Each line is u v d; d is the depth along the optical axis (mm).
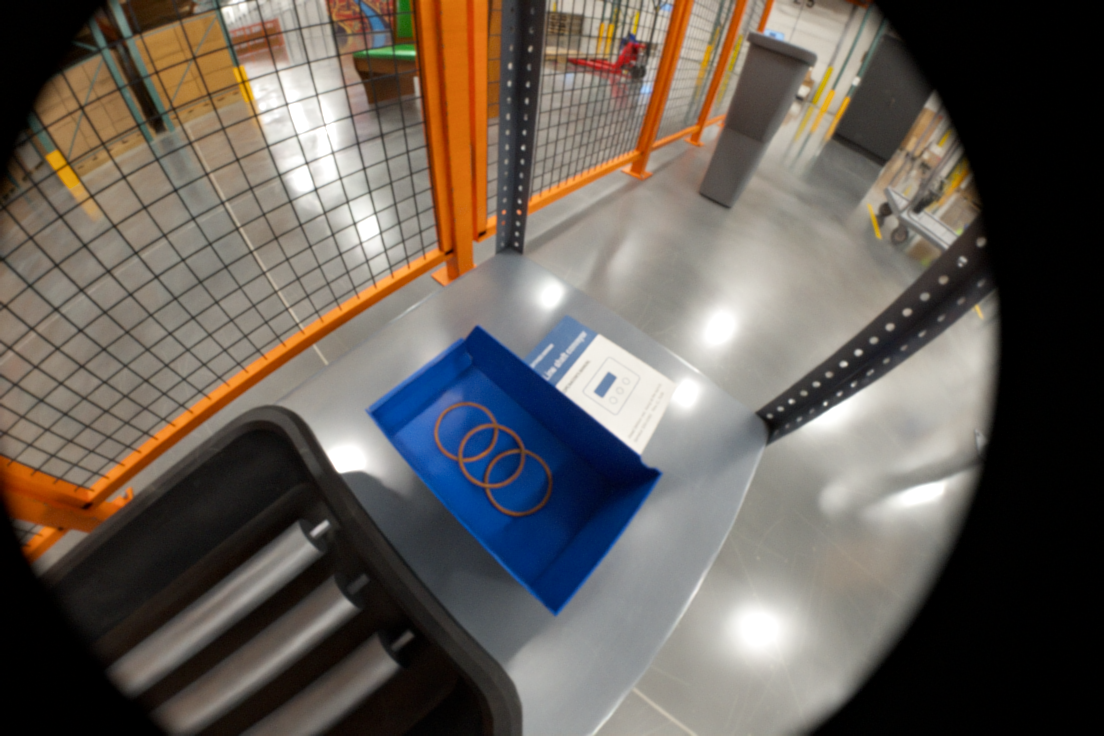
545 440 411
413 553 329
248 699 206
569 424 370
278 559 271
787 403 378
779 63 788
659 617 278
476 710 179
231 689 185
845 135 2905
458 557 328
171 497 239
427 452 400
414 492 372
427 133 588
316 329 672
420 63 478
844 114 2766
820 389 328
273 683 222
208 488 273
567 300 569
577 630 277
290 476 344
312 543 291
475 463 393
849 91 5204
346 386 461
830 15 4531
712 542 324
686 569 308
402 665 228
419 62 473
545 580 291
